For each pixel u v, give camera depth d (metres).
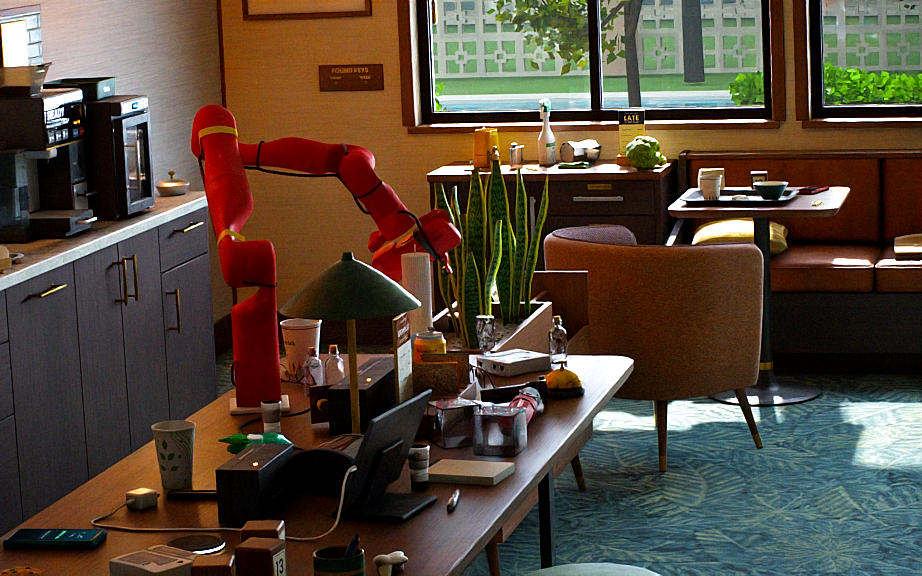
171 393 8.151
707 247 7.888
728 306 7.962
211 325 8.531
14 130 7.441
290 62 10.302
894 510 7.367
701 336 7.923
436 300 9.884
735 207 8.737
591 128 9.999
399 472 4.189
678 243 9.623
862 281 9.246
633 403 9.038
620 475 7.964
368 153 5.183
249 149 5.193
